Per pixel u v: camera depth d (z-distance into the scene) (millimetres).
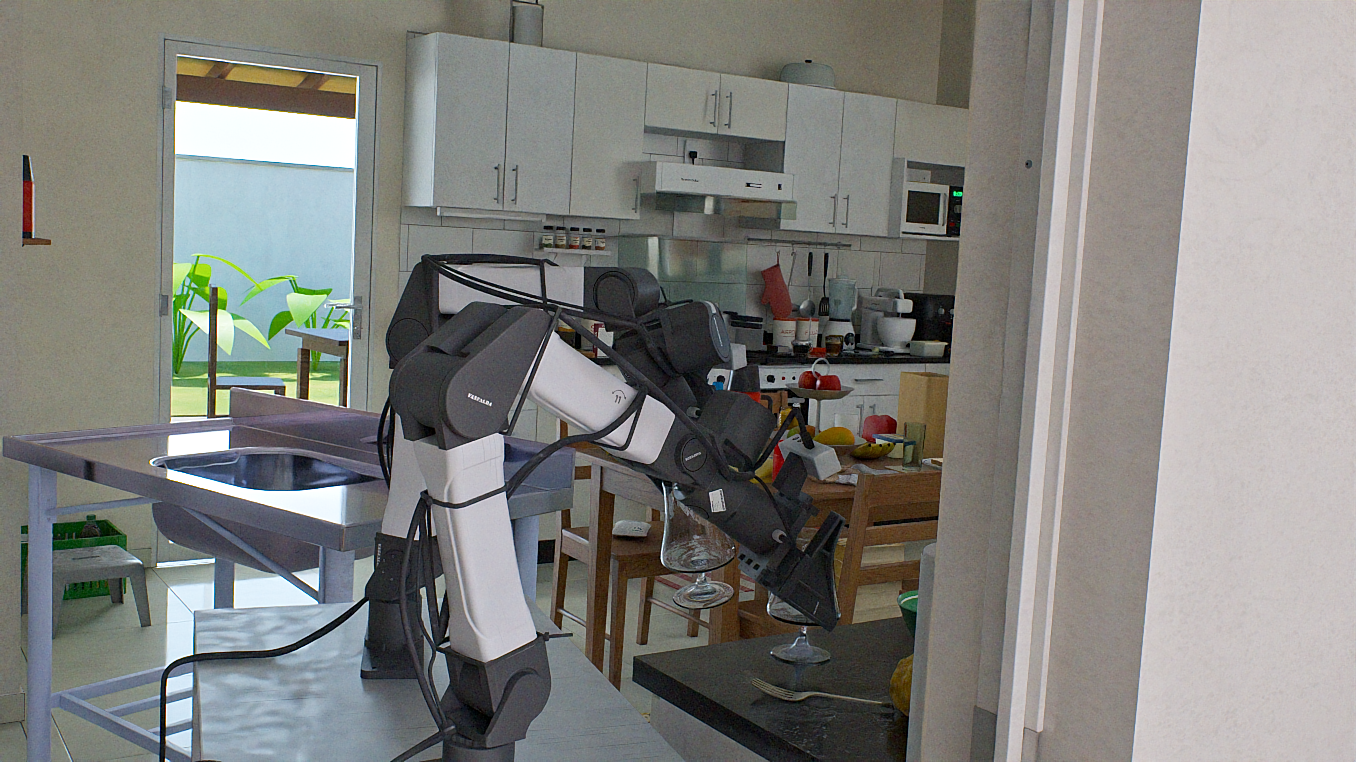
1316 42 829
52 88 4829
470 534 1077
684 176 5846
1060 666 853
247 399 3377
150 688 3866
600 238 6072
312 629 1633
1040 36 855
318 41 5344
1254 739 879
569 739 1317
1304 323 857
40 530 2956
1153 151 791
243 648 1545
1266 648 875
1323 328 869
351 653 1548
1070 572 846
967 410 921
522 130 5517
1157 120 788
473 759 1104
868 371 6417
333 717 1342
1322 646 913
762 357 6018
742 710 1378
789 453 1326
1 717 3530
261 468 3098
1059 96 825
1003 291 892
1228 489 831
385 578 1513
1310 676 909
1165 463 792
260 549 2608
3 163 3393
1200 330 797
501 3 5764
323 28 5349
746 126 6145
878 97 6568
